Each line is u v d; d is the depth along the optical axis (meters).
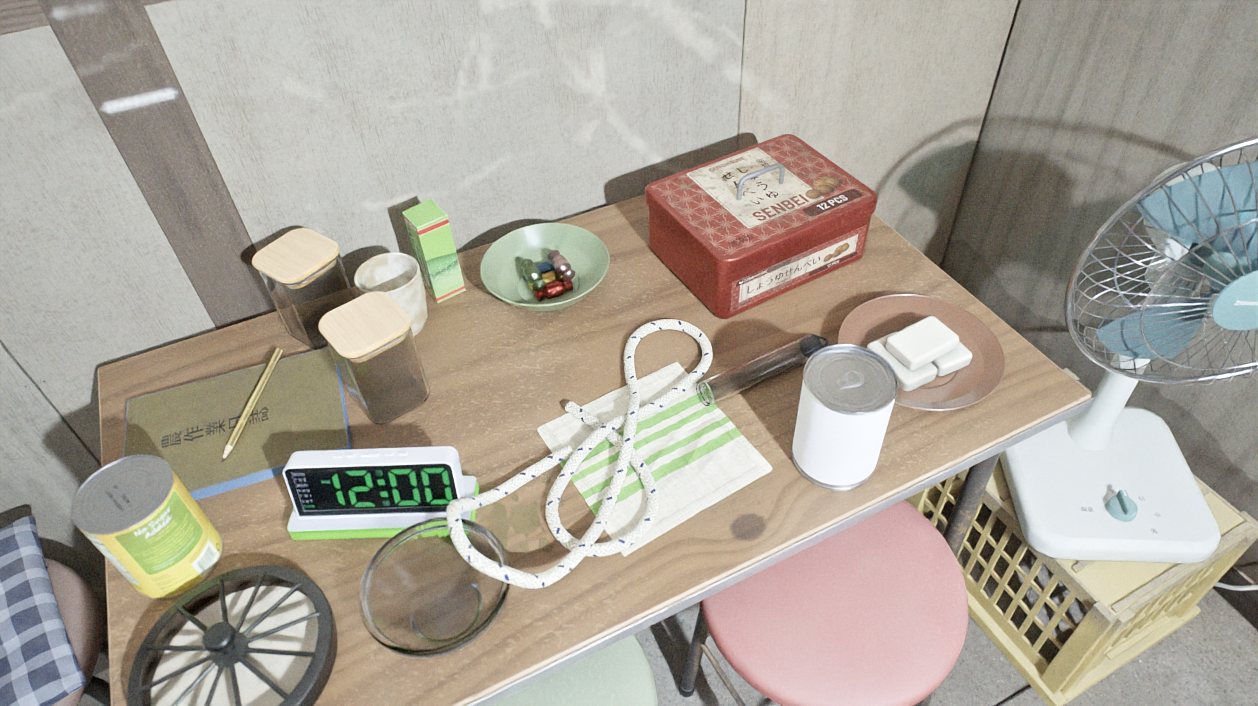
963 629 0.843
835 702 0.792
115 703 0.639
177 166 0.831
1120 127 1.160
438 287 0.945
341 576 0.712
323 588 0.704
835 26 1.109
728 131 1.138
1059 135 1.257
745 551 0.719
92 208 0.820
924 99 1.281
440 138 0.946
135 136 0.795
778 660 0.815
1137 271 1.214
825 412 0.695
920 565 0.883
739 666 0.826
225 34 0.777
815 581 0.872
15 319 0.853
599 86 0.999
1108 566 1.058
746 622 0.843
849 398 0.697
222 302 0.948
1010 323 1.487
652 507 0.739
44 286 0.846
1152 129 1.119
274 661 0.653
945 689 1.188
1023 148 1.327
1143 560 1.039
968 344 0.874
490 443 0.811
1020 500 1.084
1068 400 0.830
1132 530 1.038
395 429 0.826
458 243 1.049
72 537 1.060
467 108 0.938
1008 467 1.125
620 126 1.050
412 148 0.938
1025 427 0.809
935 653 0.820
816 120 1.202
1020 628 1.184
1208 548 1.022
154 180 0.829
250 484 0.783
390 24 0.841
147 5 0.734
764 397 0.844
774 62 1.100
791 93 1.148
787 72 1.121
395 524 0.729
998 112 1.348
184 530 0.677
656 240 0.987
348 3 0.810
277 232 0.926
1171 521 1.045
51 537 1.045
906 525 0.918
